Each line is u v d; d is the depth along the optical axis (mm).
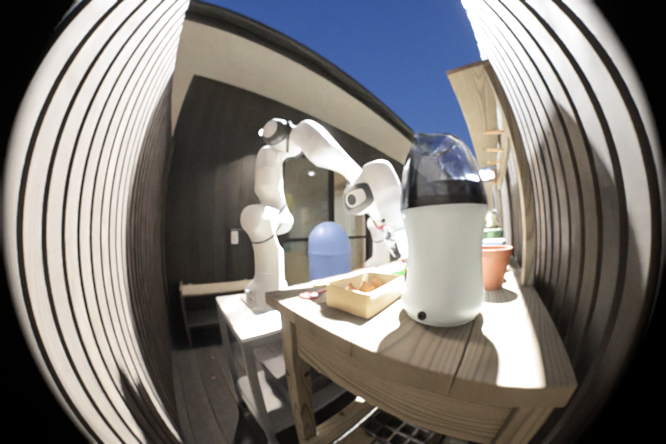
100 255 213
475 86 427
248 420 514
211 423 418
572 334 89
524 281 277
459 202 215
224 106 1639
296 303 352
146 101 378
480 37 381
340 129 2933
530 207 283
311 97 2099
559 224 207
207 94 1491
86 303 119
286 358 375
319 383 635
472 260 218
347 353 217
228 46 1145
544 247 293
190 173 1418
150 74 317
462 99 508
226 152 1675
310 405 361
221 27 896
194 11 675
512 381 77
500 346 134
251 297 627
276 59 1432
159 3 134
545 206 284
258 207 598
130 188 416
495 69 415
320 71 1656
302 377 362
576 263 127
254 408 470
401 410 173
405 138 3164
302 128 617
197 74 1369
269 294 397
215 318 1269
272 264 637
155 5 122
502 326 172
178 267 1282
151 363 365
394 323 255
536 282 333
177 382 601
